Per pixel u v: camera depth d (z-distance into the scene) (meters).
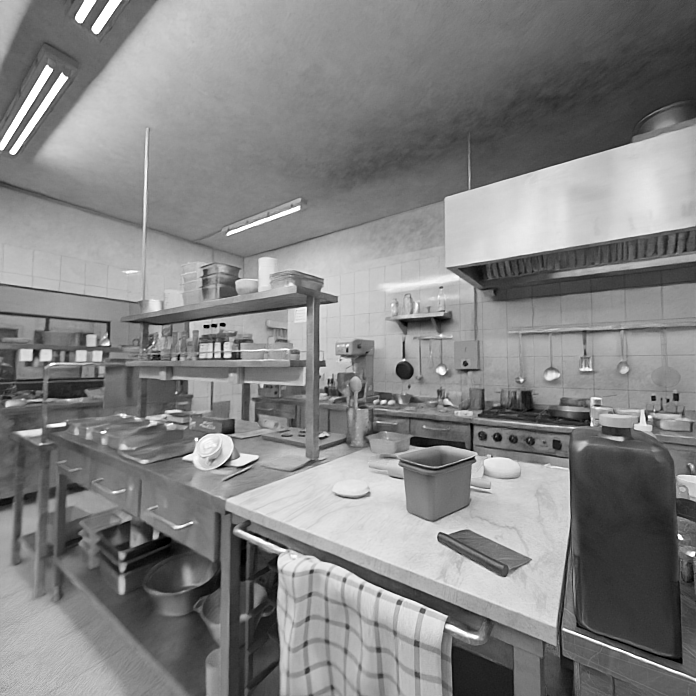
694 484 0.984
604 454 0.482
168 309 1.826
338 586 0.672
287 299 1.486
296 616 0.686
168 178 2.978
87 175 2.931
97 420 2.036
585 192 1.913
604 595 0.476
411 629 0.573
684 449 1.819
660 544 0.446
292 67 1.863
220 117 2.241
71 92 2.036
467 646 1.263
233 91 2.027
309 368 1.371
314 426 1.356
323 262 4.261
